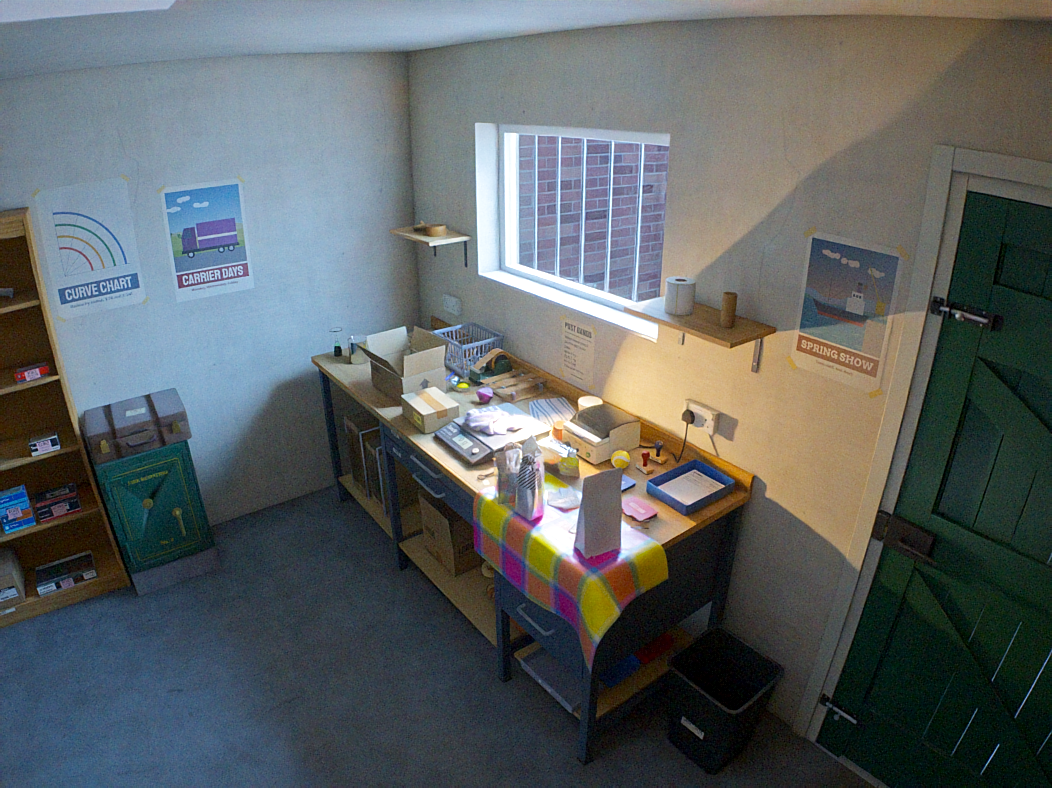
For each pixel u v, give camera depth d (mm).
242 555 3301
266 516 3629
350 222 3478
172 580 3050
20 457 2552
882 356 1761
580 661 2069
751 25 1794
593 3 1688
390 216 3611
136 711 2335
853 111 1635
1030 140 1301
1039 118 1270
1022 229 1375
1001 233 1417
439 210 3467
